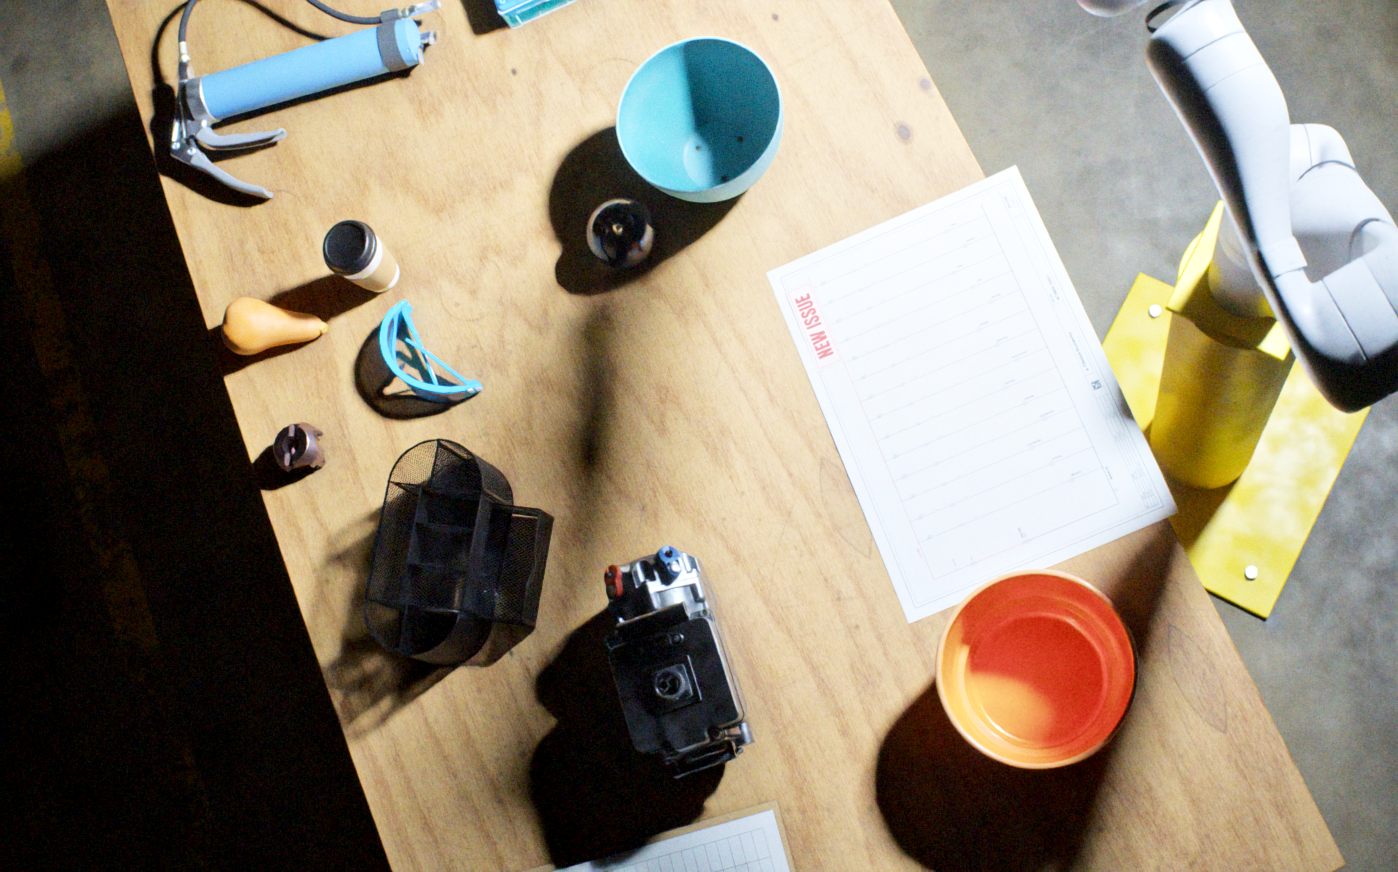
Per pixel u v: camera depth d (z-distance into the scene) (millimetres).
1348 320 1046
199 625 2711
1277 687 2320
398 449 1834
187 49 2045
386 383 1859
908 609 1664
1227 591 2358
